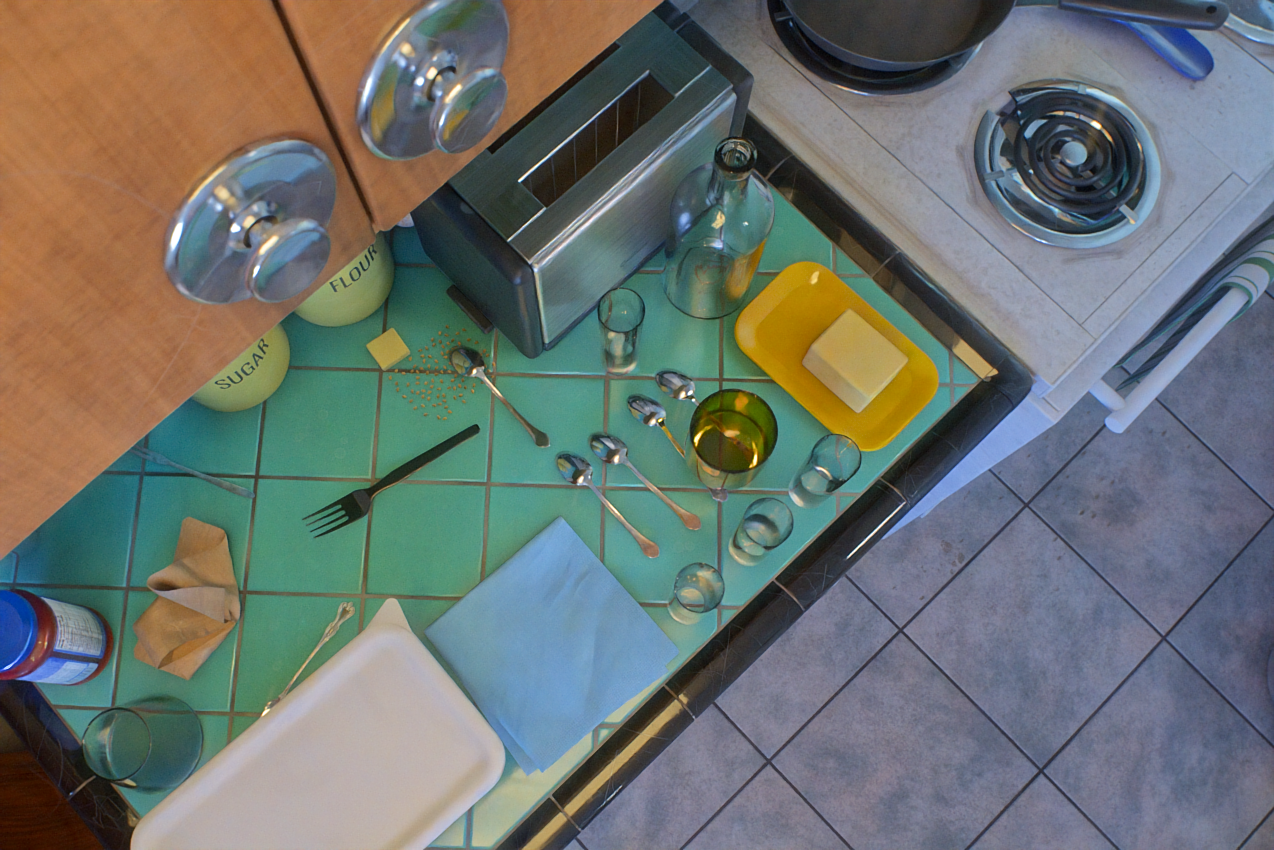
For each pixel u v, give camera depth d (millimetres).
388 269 944
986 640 1801
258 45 359
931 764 1758
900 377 938
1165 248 973
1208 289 1163
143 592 913
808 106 1009
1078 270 969
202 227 408
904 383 937
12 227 339
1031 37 1024
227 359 502
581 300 902
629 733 877
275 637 903
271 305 494
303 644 901
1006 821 1736
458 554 916
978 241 976
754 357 935
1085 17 1028
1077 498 1853
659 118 799
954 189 988
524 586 904
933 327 954
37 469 454
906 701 1781
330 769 773
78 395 436
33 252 355
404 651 789
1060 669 1789
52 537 925
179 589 839
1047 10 1030
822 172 994
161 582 851
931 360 932
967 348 946
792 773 1758
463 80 422
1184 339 1059
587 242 809
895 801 1746
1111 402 1044
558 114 801
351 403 948
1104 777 1749
